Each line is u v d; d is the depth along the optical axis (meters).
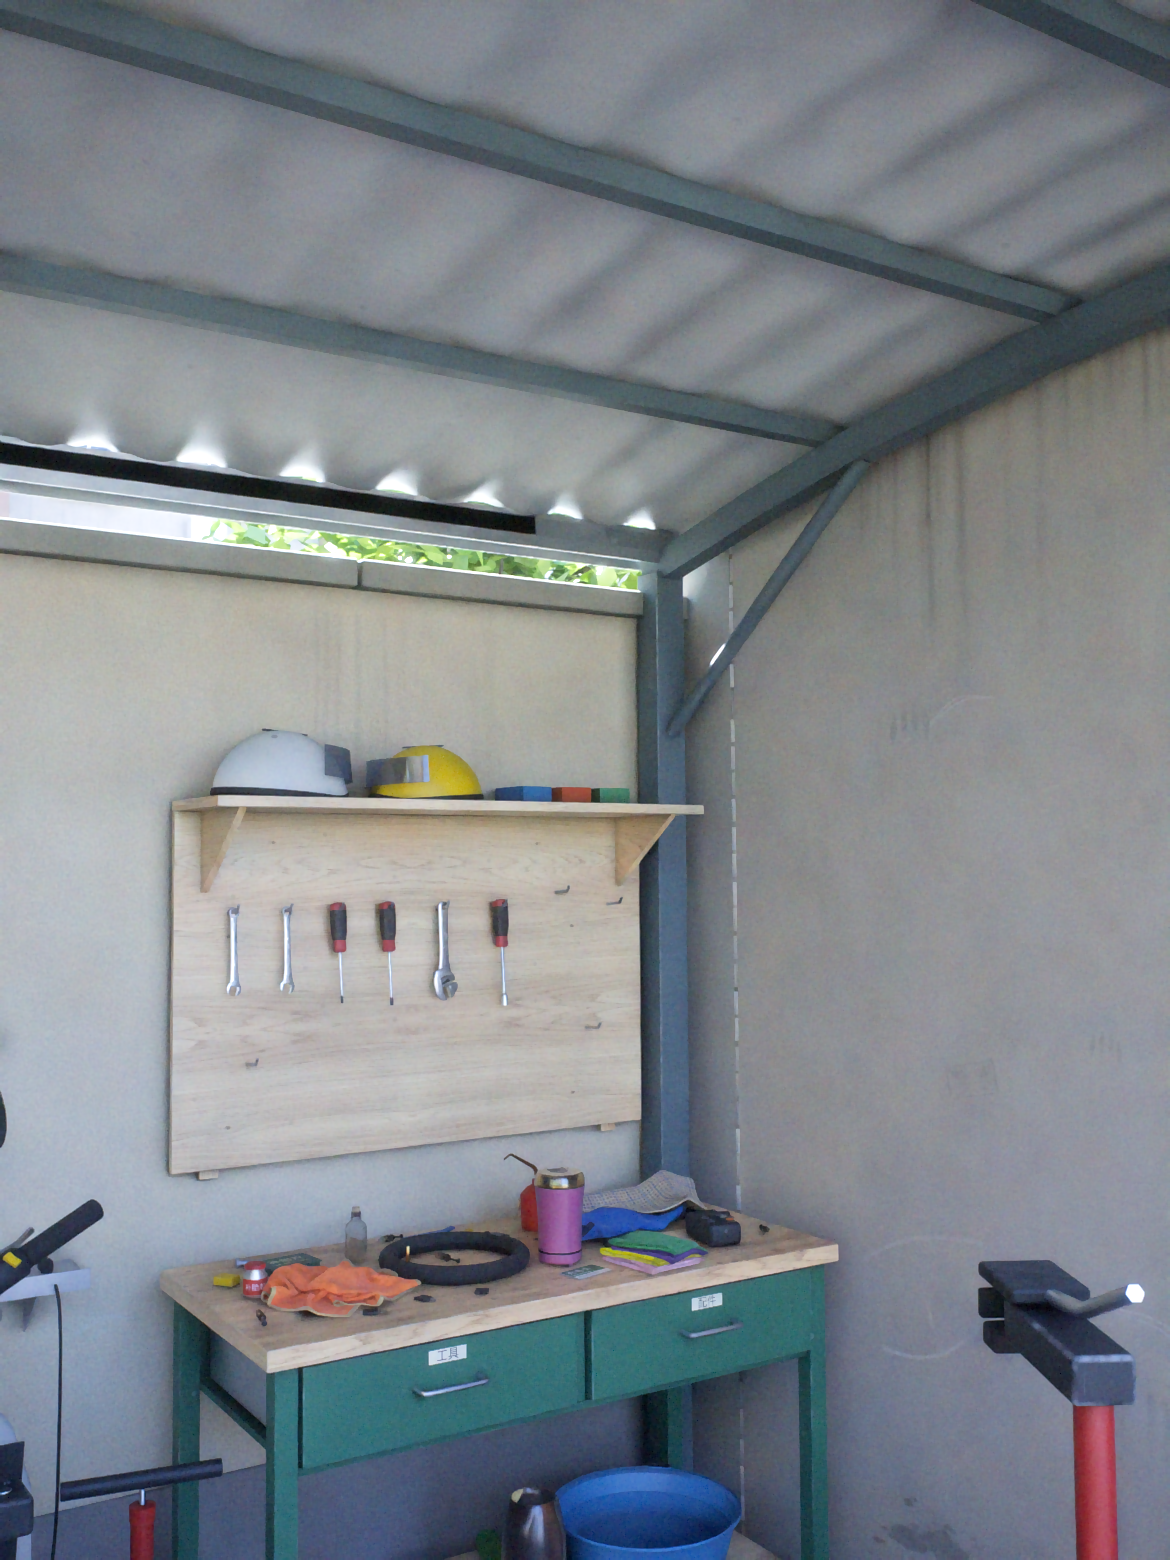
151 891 2.894
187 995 2.879
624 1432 3.411
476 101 1.920
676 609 3.501
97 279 2.230
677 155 2.054
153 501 2.949
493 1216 3.262
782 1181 3.254
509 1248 2.817
